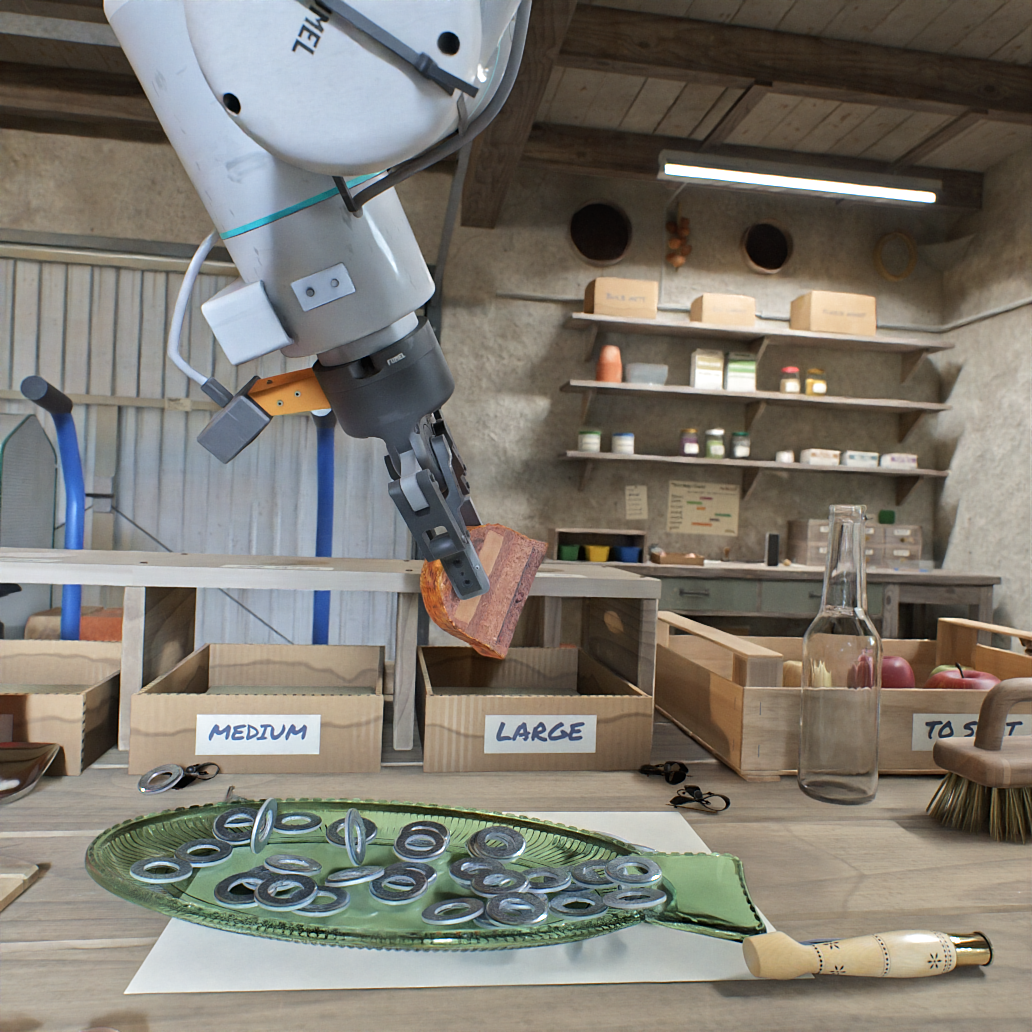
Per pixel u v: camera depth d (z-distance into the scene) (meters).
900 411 4.188
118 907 0.419
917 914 0.451
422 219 3.886
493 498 3.948
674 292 4.080
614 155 3.752
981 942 0.390
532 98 2.690
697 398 4.021
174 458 3.787
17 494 2.157
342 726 0.645
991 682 0.749
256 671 0.870
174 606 0.777
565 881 0.432
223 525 3.822
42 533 2.329
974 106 3.068
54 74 3.385
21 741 0.609
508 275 3.951
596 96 3.463
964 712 0.690
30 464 2.218
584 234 4.005
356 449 3.913
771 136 3.757
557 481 3.996
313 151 0.295
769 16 2.872
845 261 4.219
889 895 0.468
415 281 0.464
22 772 0.586
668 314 4.076
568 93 3.446
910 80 3.027
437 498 0.477
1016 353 3.778
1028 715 0.697
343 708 0.645
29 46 3.251
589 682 0.869
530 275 3.968
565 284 3.995
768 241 4.152
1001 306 3.856
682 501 4.093
